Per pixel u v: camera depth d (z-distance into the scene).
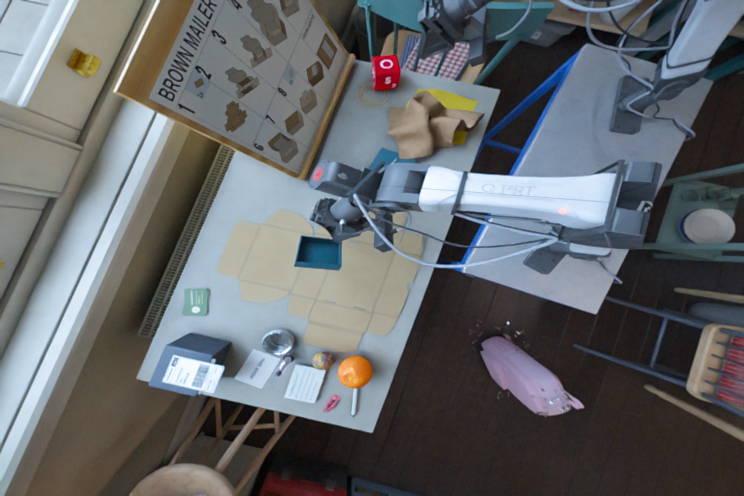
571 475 1.290
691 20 0.392
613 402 1.313
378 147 0.621
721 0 0.345
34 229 0.467
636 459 1.294
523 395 1.034
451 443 1.299
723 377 0.867
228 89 0.409
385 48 0.958
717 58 1.434
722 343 0.872
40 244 0.469
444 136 0.578
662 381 1.319
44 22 0.394
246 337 0.591
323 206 0.430
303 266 0.456
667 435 1.302
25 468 0.514
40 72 0.399
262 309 0.595
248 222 0.606
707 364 0.884
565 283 0.596
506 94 1.420
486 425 1.305
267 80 0.459
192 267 0.602
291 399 0.582
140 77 0.319
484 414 1.309
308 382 0.574
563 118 0.622
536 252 0.590
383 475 1.289
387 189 0.306
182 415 1.154
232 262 0.599
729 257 1.077
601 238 0.249
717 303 1.346
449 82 0.632
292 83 0.505
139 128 0.504
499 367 1.178
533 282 0.596
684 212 1.135
